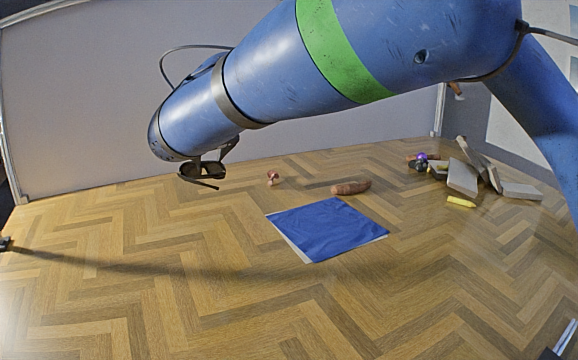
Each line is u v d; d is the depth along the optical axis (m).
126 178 0.971
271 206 0.843
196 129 0.386
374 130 1.355
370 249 0.670
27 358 0.302
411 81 0.213
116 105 0.869
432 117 1.494
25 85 0.680
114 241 0.660
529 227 0.715
